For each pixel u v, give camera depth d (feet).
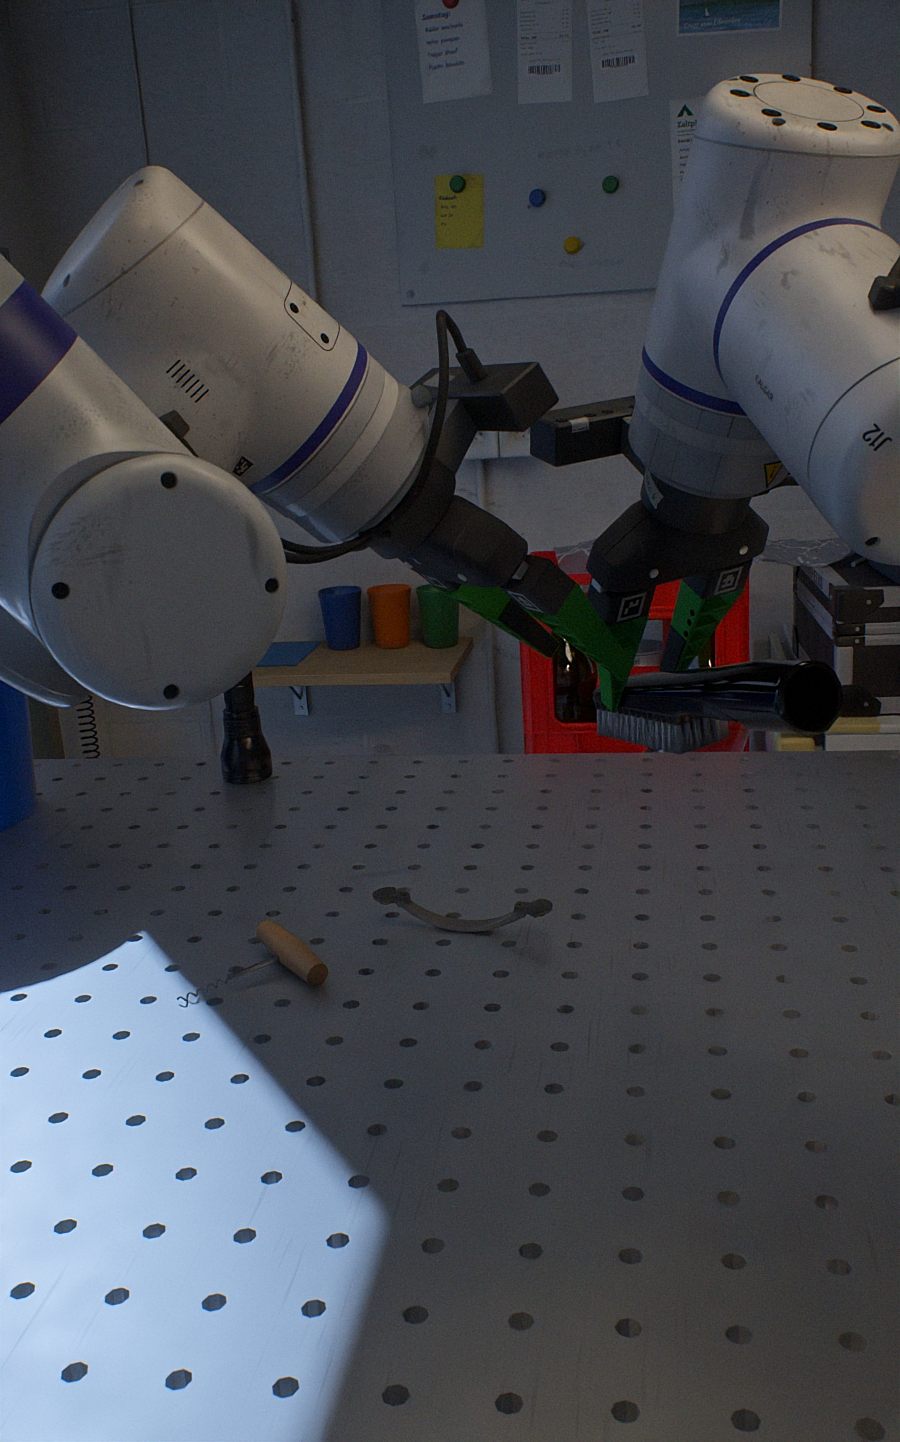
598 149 6.294
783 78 2.105
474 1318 2.053
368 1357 1.988
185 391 2.051
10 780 4.355
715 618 2.785
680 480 2.335
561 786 4.440
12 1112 2.704
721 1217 2.248
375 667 6.539
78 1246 2.280
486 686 7.175
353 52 6.390
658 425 2.308
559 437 2.524
